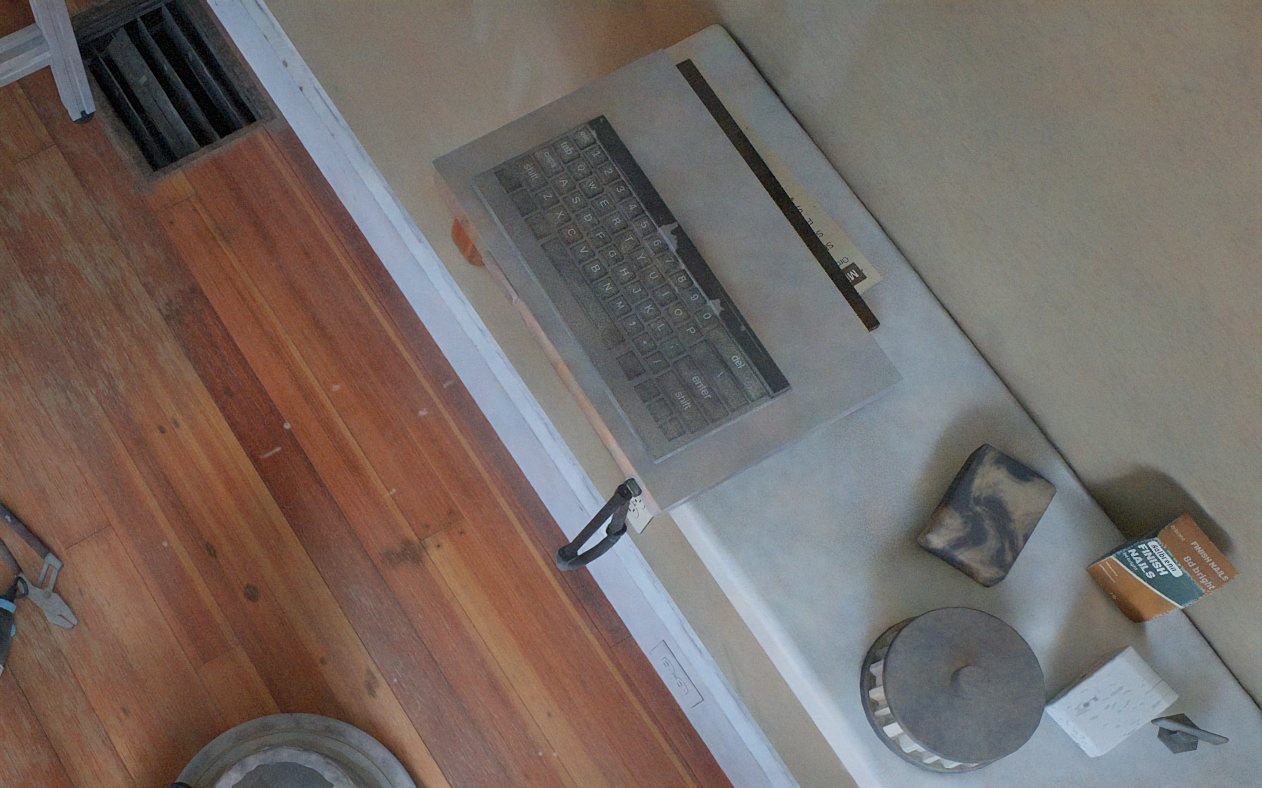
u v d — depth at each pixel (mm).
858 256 1026
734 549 967
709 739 1976
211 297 2201
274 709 2020
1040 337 950
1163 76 754
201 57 2435
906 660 906
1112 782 923
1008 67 851
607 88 1029
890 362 968
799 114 1064
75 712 2019
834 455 986
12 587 2025
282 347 2177
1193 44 728
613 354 961
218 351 2176
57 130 2285
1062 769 925
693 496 956
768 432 954
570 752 2002
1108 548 967
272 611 2060
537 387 1920
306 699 2024
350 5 1808
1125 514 965
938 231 989
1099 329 896
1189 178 773
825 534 970
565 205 993
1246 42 700
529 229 986
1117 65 778
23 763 1999
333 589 2069
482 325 1984
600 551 1122
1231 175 748
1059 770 925
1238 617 918
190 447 2132
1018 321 962
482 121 1617
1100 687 912
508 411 2029
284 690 2028
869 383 963
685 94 1027
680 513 990
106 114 2298
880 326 1014
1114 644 948
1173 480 906
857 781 953
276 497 2109
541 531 2094
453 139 1727
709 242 994
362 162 2067
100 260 2219
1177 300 826
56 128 2286
